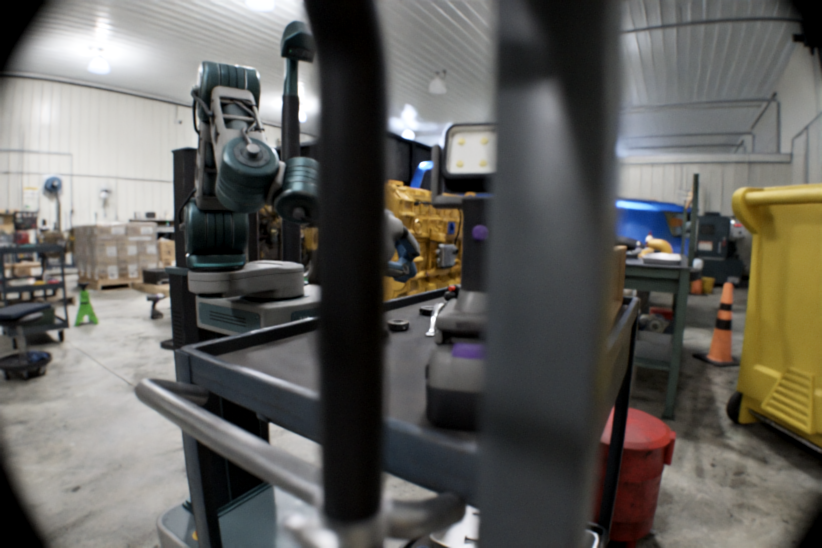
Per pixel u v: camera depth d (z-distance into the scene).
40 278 3.419
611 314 0.115
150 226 6.578
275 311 0.843
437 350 0.358
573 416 0.103
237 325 0.872
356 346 0.129
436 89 10.211
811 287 1.607
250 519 1.031
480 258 0.389
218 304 0.904
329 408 0.133
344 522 0.137
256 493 1.136
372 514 0.141
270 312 0.836
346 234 0.124
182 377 0.492
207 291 0.747
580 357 0.100
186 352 0.484
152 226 6.607
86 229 6.155
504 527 0.116
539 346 0.106
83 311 3.942
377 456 0.140
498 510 0.117
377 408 0.137
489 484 0.118
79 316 3.907
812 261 1.601
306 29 0.117
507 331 0.110
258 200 0.533
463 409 0.340
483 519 0.120
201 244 0.735
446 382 0.343
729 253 8.254
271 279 0.874
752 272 1.953
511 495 0.114
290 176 0.533
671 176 8.985
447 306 0.414
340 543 0.130
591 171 0.095
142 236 6.475
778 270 1.803
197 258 0.747
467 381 0.339
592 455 0.111
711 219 7.915
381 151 0.125
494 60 0.106
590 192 0.096
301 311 0.884
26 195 8.779
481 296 0.391
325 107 0.120
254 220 1.094
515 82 0.103
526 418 0.110
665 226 4.273
